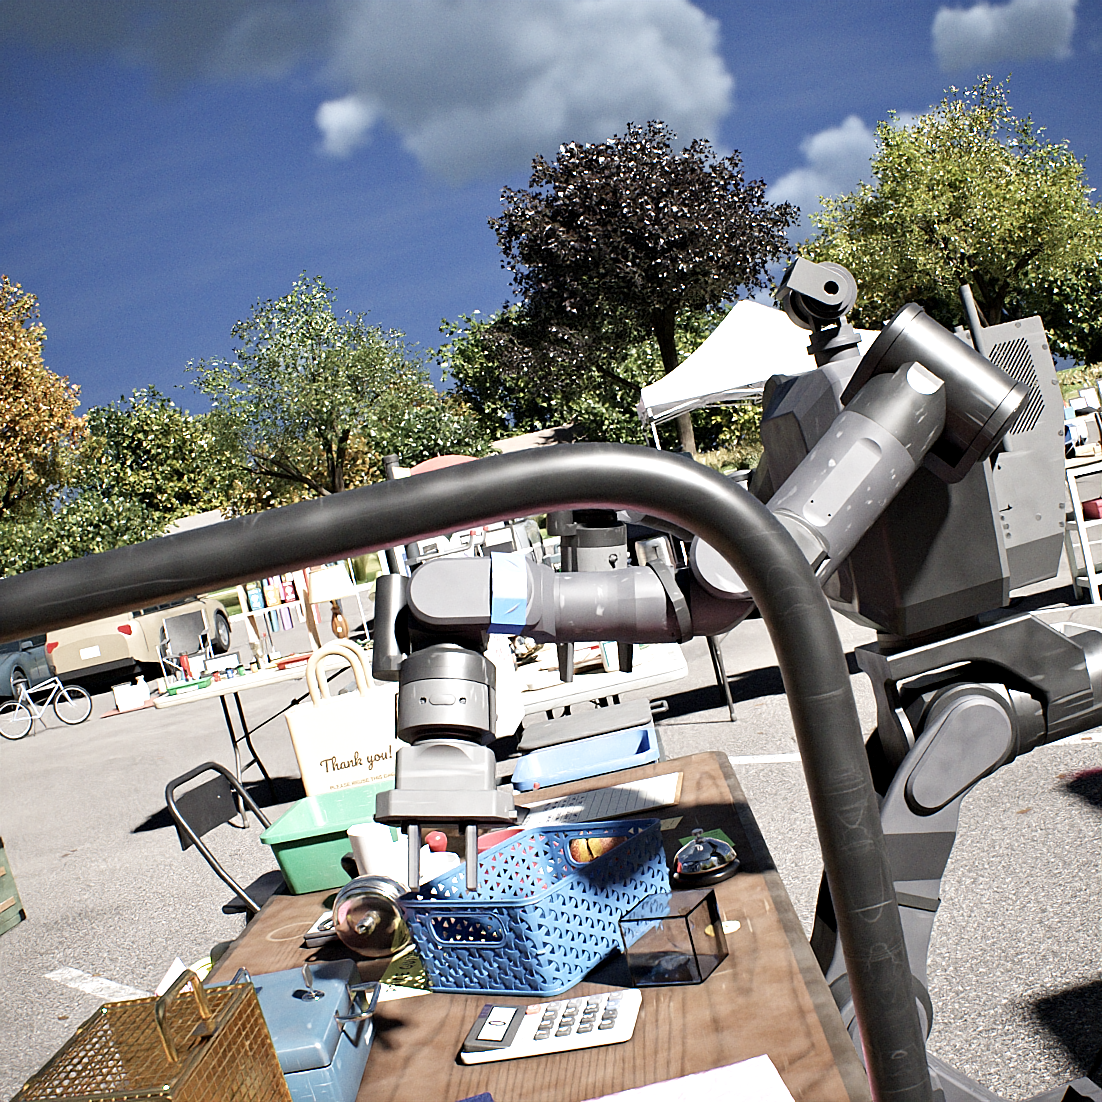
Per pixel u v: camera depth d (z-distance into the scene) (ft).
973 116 125.080
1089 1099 5.268
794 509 4.145
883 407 4.200
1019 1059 8.094
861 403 4.248
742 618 4.241
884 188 124.076
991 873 11.818
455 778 3.967
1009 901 10.993
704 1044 3.949
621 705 12.144
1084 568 25.467
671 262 137.219
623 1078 3.833
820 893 5.242
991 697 4.922
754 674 26.419
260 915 6.666
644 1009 4.353
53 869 22.130
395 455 9.239
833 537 4.136
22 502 145.025
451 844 7.370
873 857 2.005
